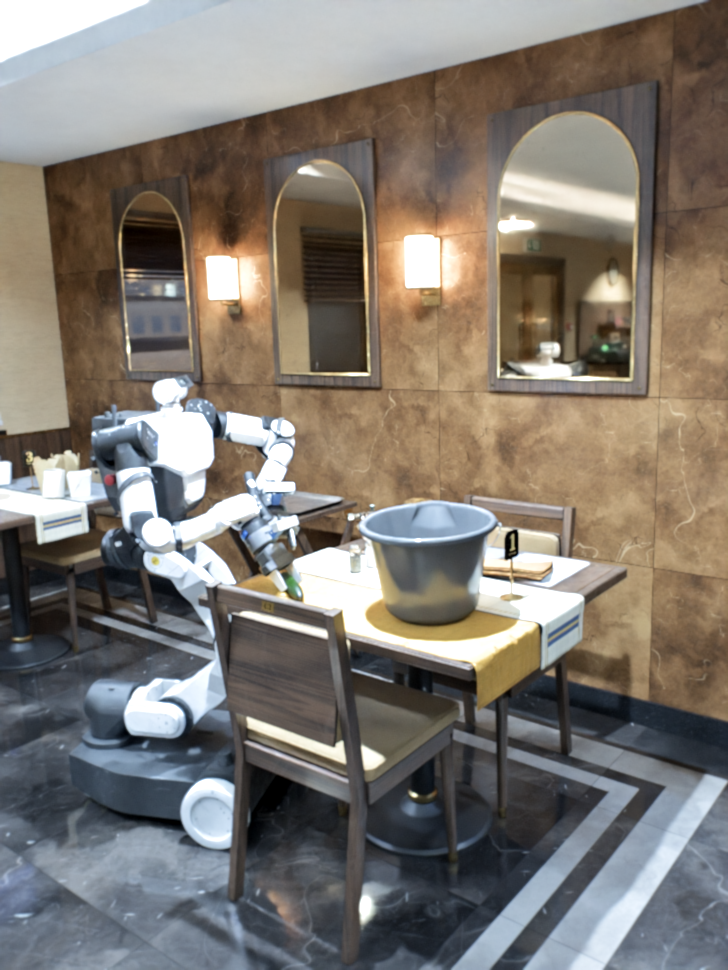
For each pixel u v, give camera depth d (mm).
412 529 2292
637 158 2773
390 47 2923
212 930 2138
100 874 2371
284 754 2132
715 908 2163
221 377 4228
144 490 2296
